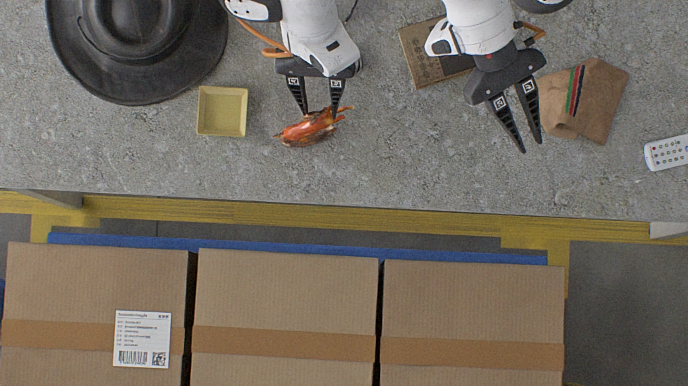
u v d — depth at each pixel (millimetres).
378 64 2340
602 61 2317
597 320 3054
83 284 2424
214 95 2331
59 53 2321
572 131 2311
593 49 2341
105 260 2427
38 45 2343
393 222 3072
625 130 2330
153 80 2335
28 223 3073
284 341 2414
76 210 3074
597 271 3062
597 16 2346
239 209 3074
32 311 2420
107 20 2230
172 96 2318
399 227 3070
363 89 2336
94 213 3074
